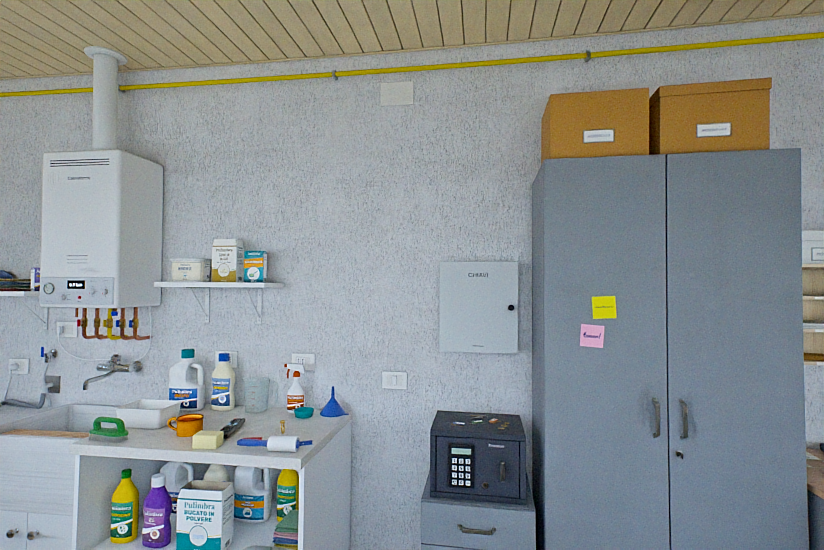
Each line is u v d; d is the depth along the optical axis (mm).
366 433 2185
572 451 1623
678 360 1574
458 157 2146
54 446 1876
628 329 1603
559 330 1640
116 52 2244
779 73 1936
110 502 1899
